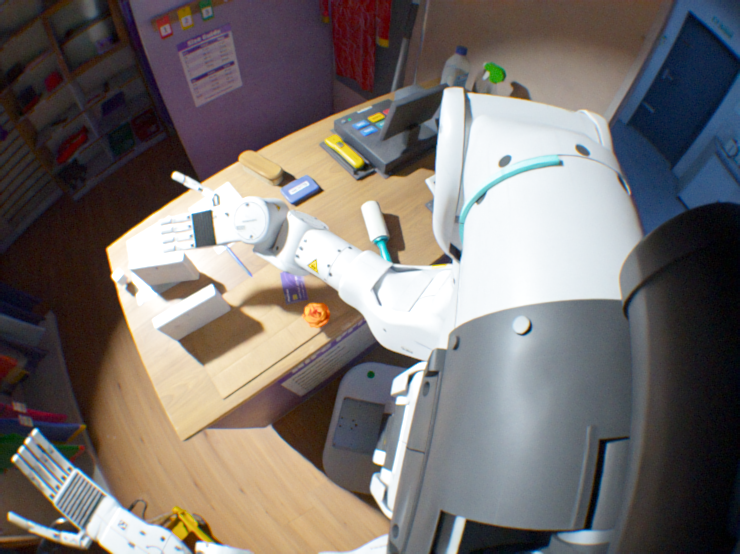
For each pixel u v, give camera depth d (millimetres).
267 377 653
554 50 794
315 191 891
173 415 589
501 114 191
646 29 465
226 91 1550
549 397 73
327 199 884
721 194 1795
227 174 920
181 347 667
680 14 1320
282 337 695
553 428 68
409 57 1366
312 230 528
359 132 951
